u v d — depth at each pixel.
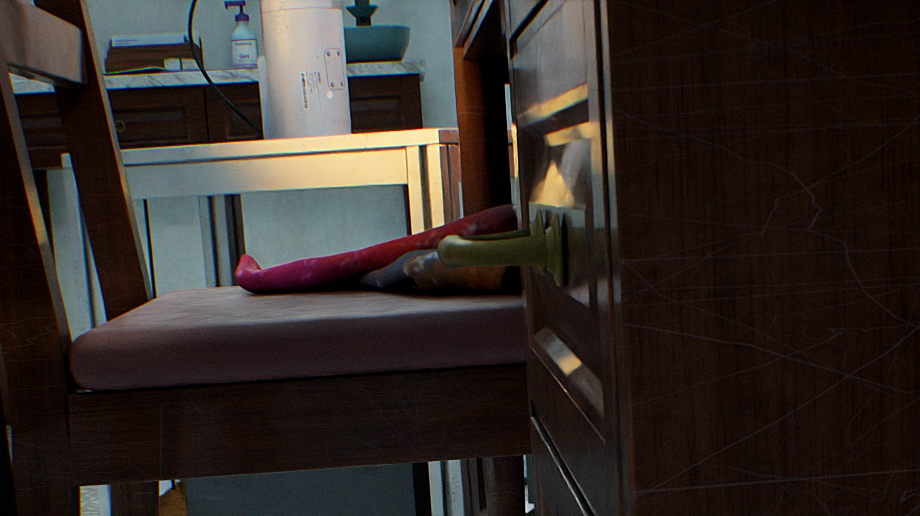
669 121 0.451
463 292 1.140
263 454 1.026
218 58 4.221
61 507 1.020
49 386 1.006
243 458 1.025
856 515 0.475
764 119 0.453
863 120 0.456
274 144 1.833
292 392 1.021
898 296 0.465
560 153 0.665
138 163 1.898
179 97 3.885
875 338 0.467
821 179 0.457
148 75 3.855
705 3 0.446
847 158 0.457
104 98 1.322
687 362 0.463
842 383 0.468
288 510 1.979
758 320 0.463
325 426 1.026
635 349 0.461
